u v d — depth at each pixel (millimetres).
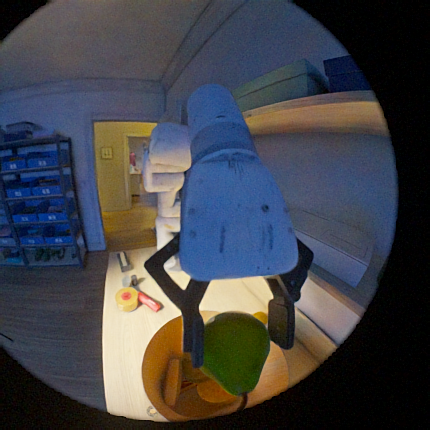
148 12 645
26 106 1441
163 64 1381
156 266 109
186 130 229
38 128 1590
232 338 82
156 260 111
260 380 158
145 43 1009
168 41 991
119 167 3732
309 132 385
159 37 935
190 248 101
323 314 300
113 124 3405
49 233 1745
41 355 647
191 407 190
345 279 153
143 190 6328
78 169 1913
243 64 598
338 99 137
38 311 1071
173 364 276
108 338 421
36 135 1391
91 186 2005
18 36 483
